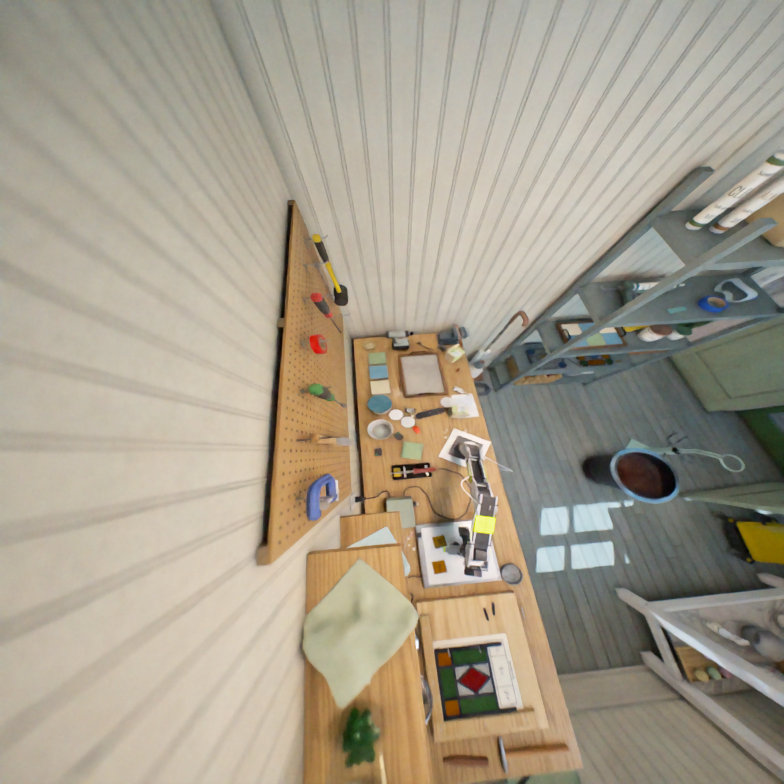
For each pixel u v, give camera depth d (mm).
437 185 731
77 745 148
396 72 507
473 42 477
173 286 261
